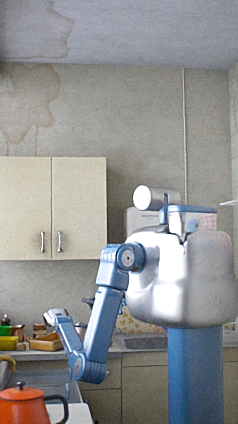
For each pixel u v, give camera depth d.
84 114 3.329
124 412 2.744
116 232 3.307
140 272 2.271
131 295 2.289
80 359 2.136
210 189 3.411
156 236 2.204
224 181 3.428
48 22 2.711
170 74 3.427
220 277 2.178
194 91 3.442
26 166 2.986
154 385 2.776
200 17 2.668
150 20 2.704
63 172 3.013
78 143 3.312
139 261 2.234
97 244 3.013
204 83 3.456
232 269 2.254
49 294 3.223
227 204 2.638
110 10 2.581
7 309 3.181
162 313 2.104
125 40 2.973
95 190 3.032
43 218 2.980
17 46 3.034
